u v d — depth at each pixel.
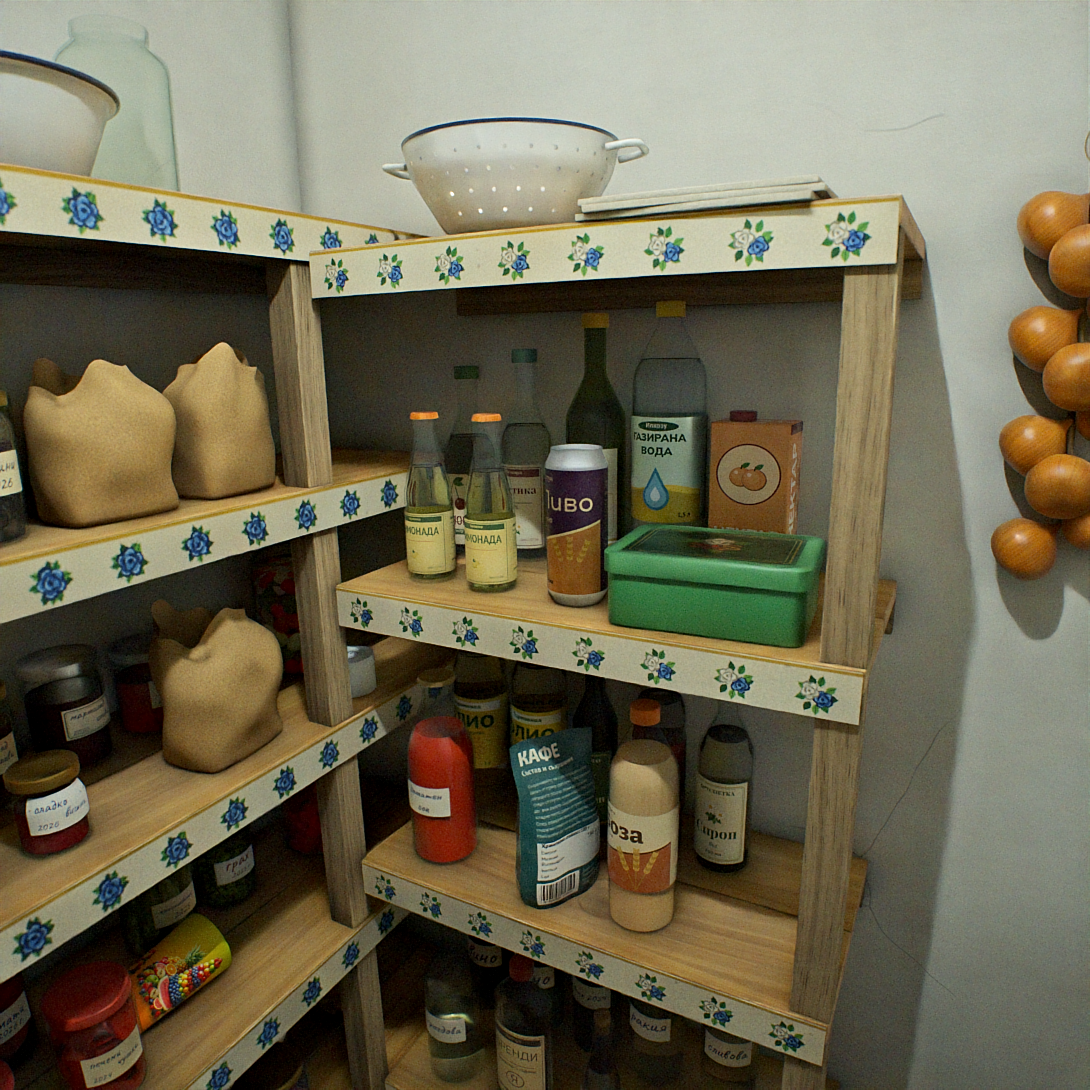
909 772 0.959
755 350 0.937
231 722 0.855
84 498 0.699
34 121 0.614
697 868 0.999
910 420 0.873
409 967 1.387
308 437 0.886
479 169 0.767
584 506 0.809
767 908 0.927
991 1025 0.976
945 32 0.773
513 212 0.796
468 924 0.957
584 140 0.774
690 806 1.119
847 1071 1.092
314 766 0.938
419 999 1.316
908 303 0.847
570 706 1.179
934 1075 1.029
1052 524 0.798
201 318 1.080
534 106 0.999
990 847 0.931
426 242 0.771
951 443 0.858
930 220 0.819
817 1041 0.760
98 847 0.729
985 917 0.952
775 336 0.922
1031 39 0.740
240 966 0.973
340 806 0.995
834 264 0.602
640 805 0.846
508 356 1.098
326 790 1.000
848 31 0.814
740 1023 0.799
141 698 0.937
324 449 0.910
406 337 1.173
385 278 0.804
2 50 0.568
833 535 0.653
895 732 0.957
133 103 0.955
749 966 0.834
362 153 1.139
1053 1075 0.951
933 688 0.924
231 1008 0.907
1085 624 0.832
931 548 0.892
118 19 0.923
